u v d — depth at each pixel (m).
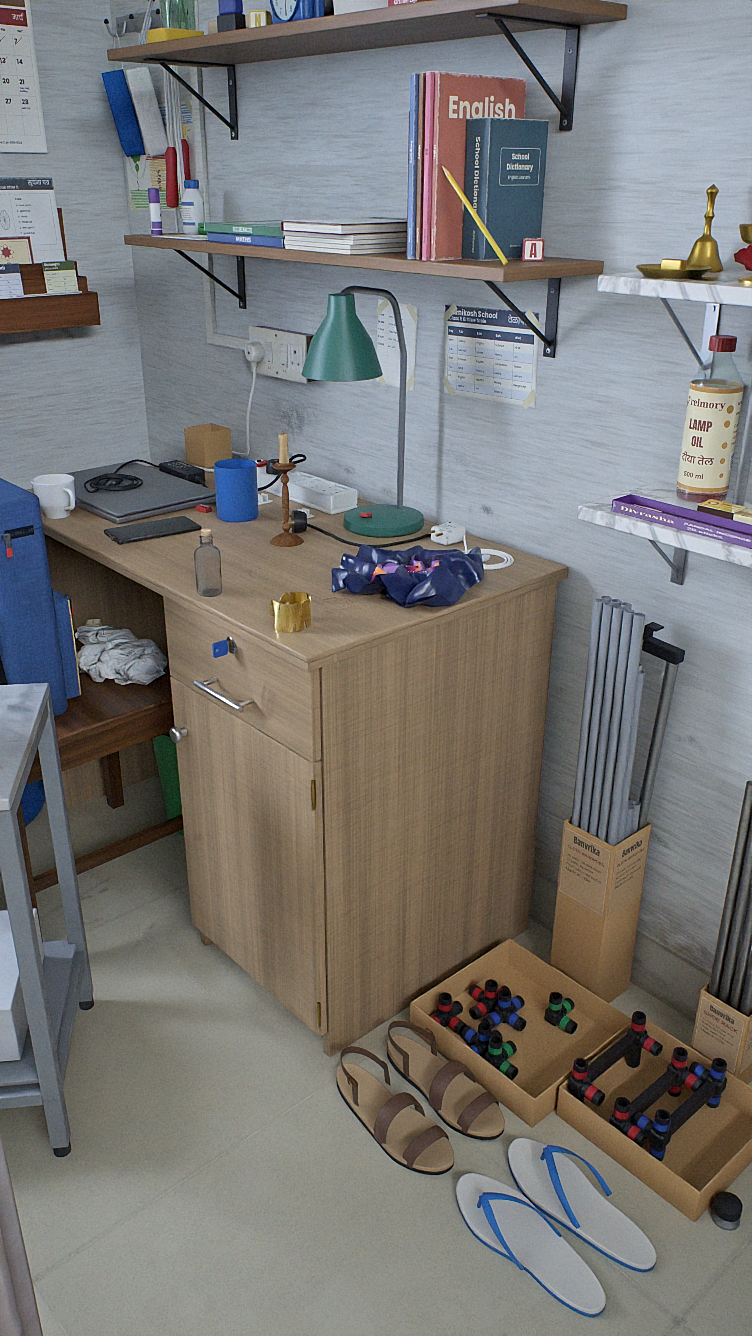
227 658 1.590
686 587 1.594
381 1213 1.489
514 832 1.902
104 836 2.328
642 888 1.804
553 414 1.691
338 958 1.676
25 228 2.304
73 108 2.301
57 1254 1.431
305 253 1.700
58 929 2.043
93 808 2.430
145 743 2.511
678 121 1.396
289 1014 1.840
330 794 1.535
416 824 1.698
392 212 1.829
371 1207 1.498
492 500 1.845
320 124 1.901
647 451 1.578
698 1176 1.541
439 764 1.686
